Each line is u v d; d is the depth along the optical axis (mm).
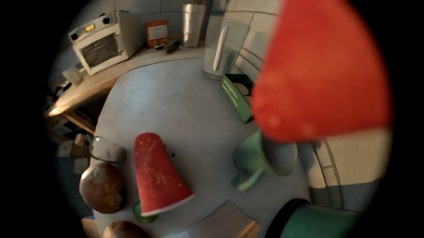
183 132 171
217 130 191
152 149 94
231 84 216
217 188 128
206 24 559
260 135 95
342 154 71
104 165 57
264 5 131
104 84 186
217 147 171
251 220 90
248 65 332
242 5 200
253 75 326
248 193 129
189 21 302
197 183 126
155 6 231
